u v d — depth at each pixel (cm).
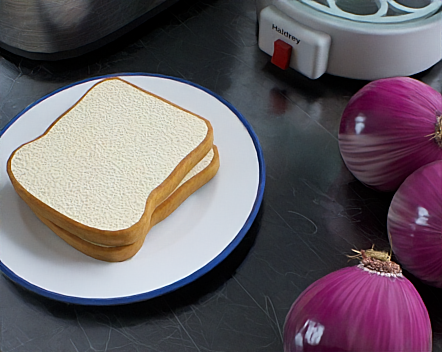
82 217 38.2
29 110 45.0
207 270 38.9
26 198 39.2
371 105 38.7
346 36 44.6
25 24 45.8
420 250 36.0
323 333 31.4
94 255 39.4
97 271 39.2
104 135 41.2
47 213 38.7
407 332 31.3
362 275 32.4
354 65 46.8
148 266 39.4
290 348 33.2
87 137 41.1
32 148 40.6
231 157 43.6
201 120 41.8
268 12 45.9
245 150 43.7
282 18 45.6
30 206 39.9
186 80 46.4
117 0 47.3
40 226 41.3
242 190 42.1
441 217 34.7
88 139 41.0
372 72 47.3
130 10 49.1
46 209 38.4
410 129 37.9
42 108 45.2
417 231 35.7
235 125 44.7
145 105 42.4
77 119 41.8
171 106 42.4
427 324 32.8
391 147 38.4
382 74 47.6
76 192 39.0
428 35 45.3
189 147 40.7
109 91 43.0
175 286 38.3
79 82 46.3
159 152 40.5
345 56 46.3
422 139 38.1
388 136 38.3
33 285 38.1
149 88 46.4
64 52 48.4
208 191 42.7
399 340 31.0
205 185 43.1
